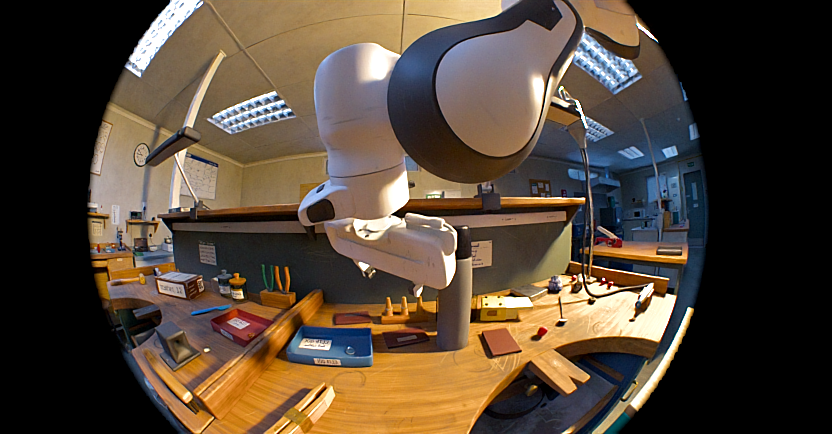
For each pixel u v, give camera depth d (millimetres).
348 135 158
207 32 357
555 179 3254
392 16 776
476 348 309
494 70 64
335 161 177
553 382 147
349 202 185
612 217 2766
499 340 308
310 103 1694
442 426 133
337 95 140
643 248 624
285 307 486
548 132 2201
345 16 735
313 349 309
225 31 461
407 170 3248
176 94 667
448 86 70
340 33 880
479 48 63
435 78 71
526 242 621
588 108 1302
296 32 769
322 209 189
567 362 172
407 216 211
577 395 166
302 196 3033
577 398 156
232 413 78
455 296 322
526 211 628
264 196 3027
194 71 603
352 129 154
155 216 987
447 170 105
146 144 670
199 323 255
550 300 433
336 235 286
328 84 138
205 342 202
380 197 187
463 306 321
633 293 224
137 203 648
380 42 1016
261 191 3030
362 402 185
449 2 631
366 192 181
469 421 132
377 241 223
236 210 469
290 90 1405
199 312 295
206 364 144
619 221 2657
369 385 226
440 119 79
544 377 172
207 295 430
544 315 363
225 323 308
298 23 696
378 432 127
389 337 374
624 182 3197
